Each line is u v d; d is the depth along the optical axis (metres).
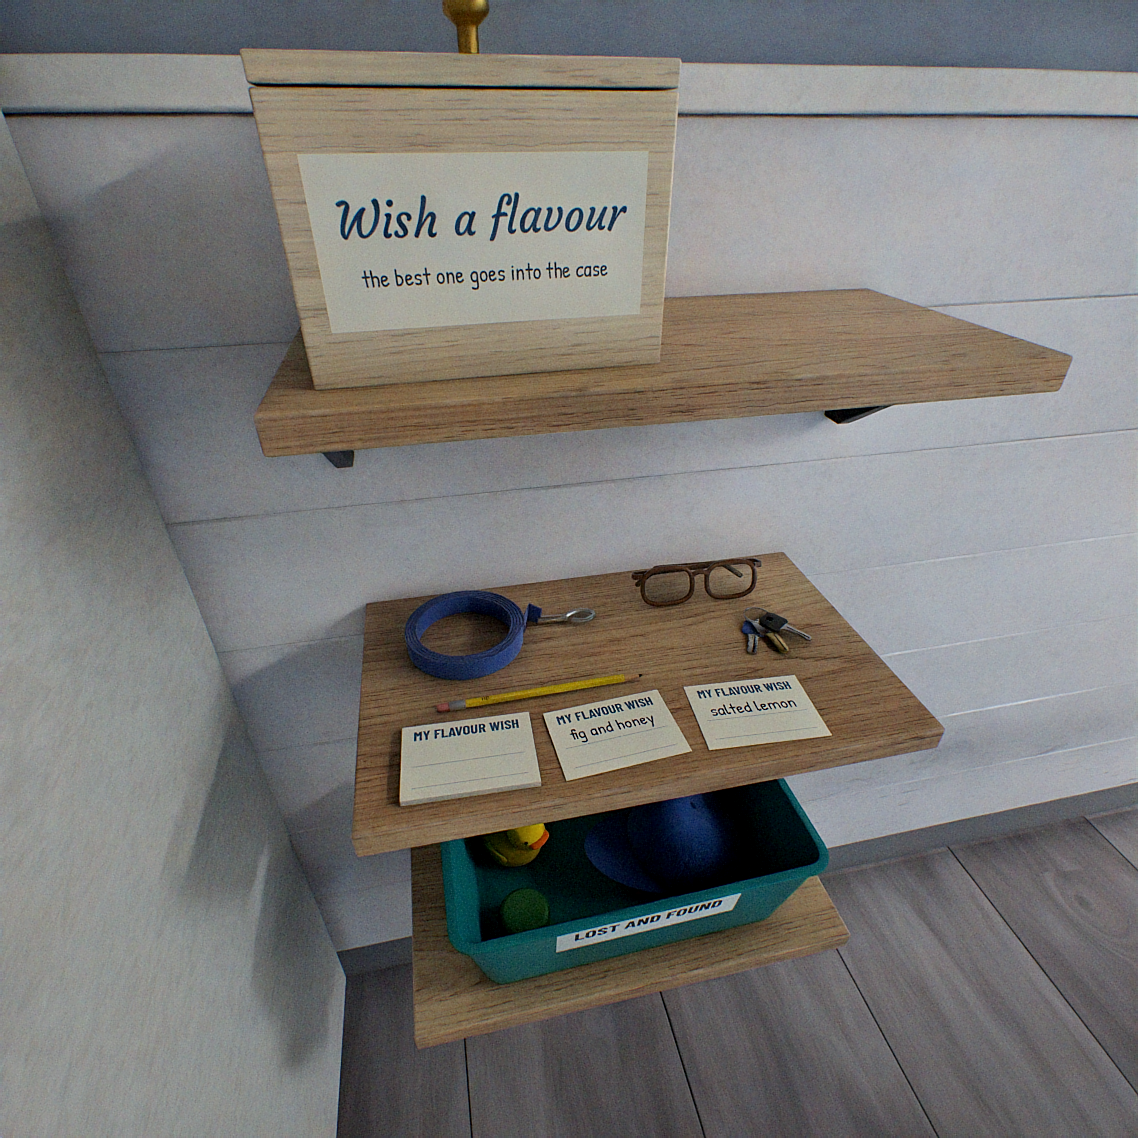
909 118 0.524
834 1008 1.000
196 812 0.539
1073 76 0.525
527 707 0.545
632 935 0.642
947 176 0.556
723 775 0.493
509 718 0.526
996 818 1.209
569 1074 0.931
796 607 0.658
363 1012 0.997
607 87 0.316
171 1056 0.451
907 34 0.497
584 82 0.312
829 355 0.414
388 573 0.652
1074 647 0.966
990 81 0.515
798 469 0.688
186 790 0.525
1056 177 0.576
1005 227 0.591
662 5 0.457
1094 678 1.023
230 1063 0.544
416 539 0.638
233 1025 0.559
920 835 1.183
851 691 0.558
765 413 0.389
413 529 0.632
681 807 0.715
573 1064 0.941
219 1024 0.532
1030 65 0.527
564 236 0.347
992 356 0.412
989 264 0.607
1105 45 0.531
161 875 0.468
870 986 1.026
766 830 0.731
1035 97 0.528
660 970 0.672
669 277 0.553
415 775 0.480
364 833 0.446
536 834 0.725
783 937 0.699
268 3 0.414
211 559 0.605
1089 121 0.555
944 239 0.585
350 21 0.427
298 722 0.732
